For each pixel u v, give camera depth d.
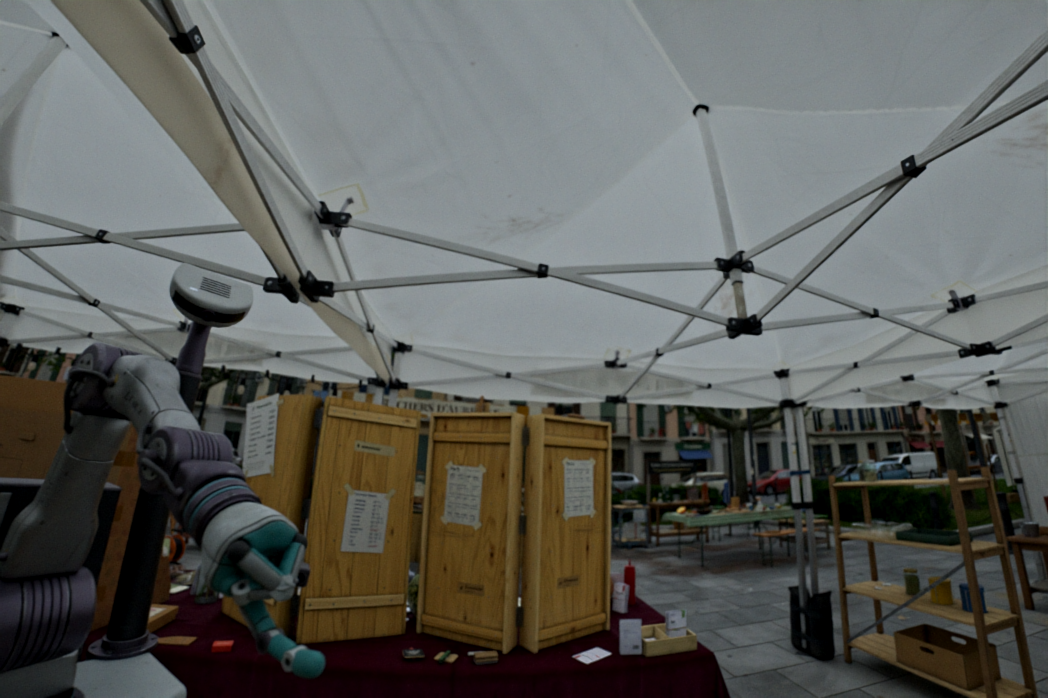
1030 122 1.035
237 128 0.697
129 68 0.486
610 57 1.165
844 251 1.862
